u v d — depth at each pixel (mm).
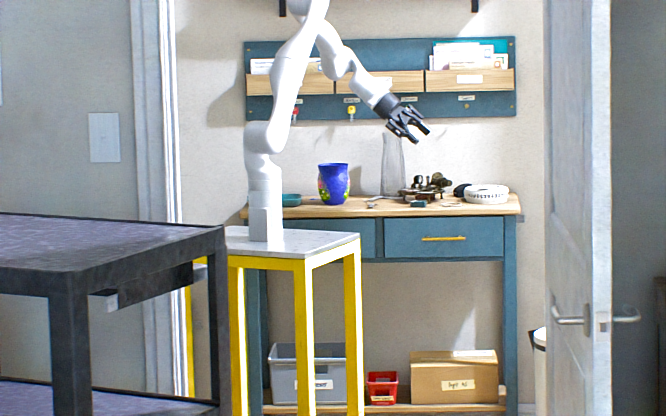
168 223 4228
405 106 6225
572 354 4033
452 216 5974
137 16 4504
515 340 6017
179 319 4668
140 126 4544
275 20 6219
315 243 5441
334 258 5459
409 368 6372
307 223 5989
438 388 6093
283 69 5487
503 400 6127
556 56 4195
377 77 6176
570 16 3913
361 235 5984
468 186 6116
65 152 4582
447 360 6155
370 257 5993
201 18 6233
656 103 4480
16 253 3930
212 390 4257
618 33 4460
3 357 4670
